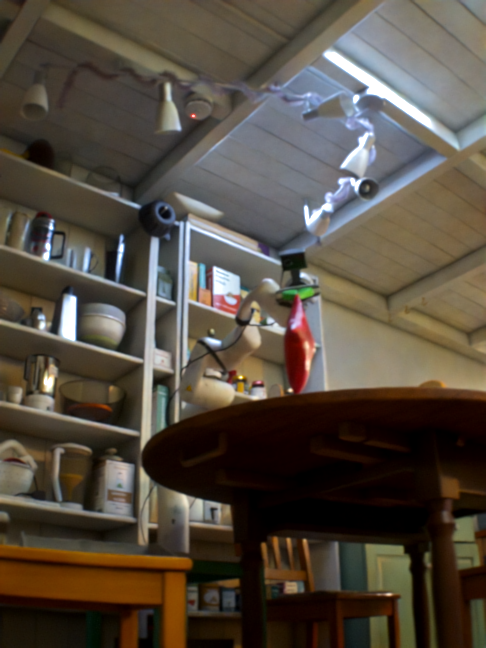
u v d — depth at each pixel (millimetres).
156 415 2524
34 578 933
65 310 2425
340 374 3693
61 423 2261
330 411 1233
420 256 3647
